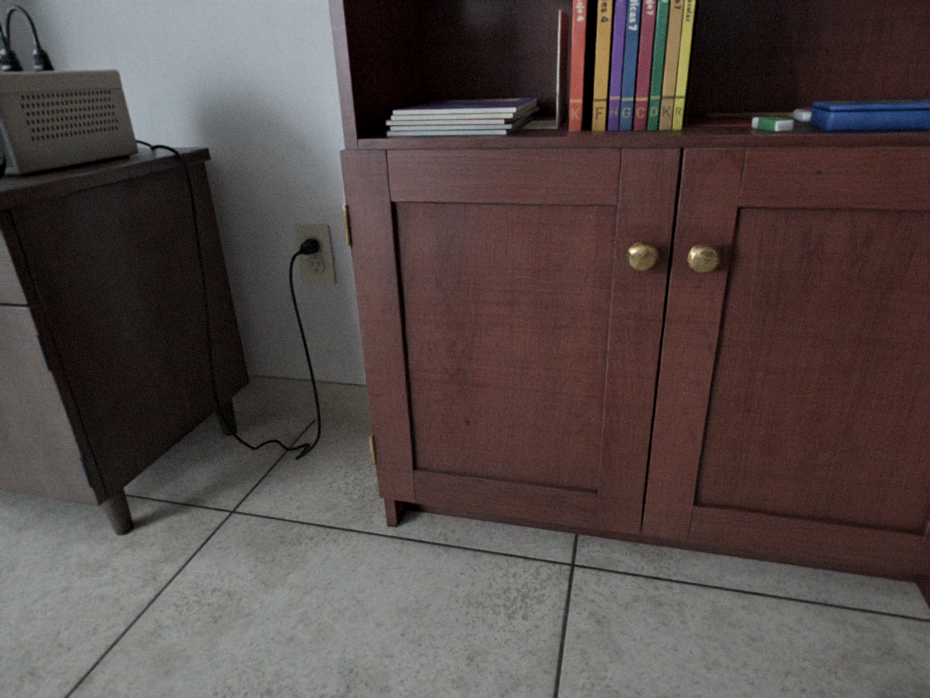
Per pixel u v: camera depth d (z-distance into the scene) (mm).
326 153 1069
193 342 1083
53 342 815
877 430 721
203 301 1100
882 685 719
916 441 715
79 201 836
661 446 792
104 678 764
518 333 785
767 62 838
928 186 600
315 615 841
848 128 630
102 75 902
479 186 711
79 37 1095
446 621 824
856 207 623
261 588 888
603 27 681
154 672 770
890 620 799
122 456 944
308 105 1042
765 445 764
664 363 744
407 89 894
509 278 757
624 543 944
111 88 920
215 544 975
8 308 787
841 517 778
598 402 797
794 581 864
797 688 719
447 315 799
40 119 817
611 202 681
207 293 1109
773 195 638
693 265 657
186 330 1063
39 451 891
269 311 1238
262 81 1045
